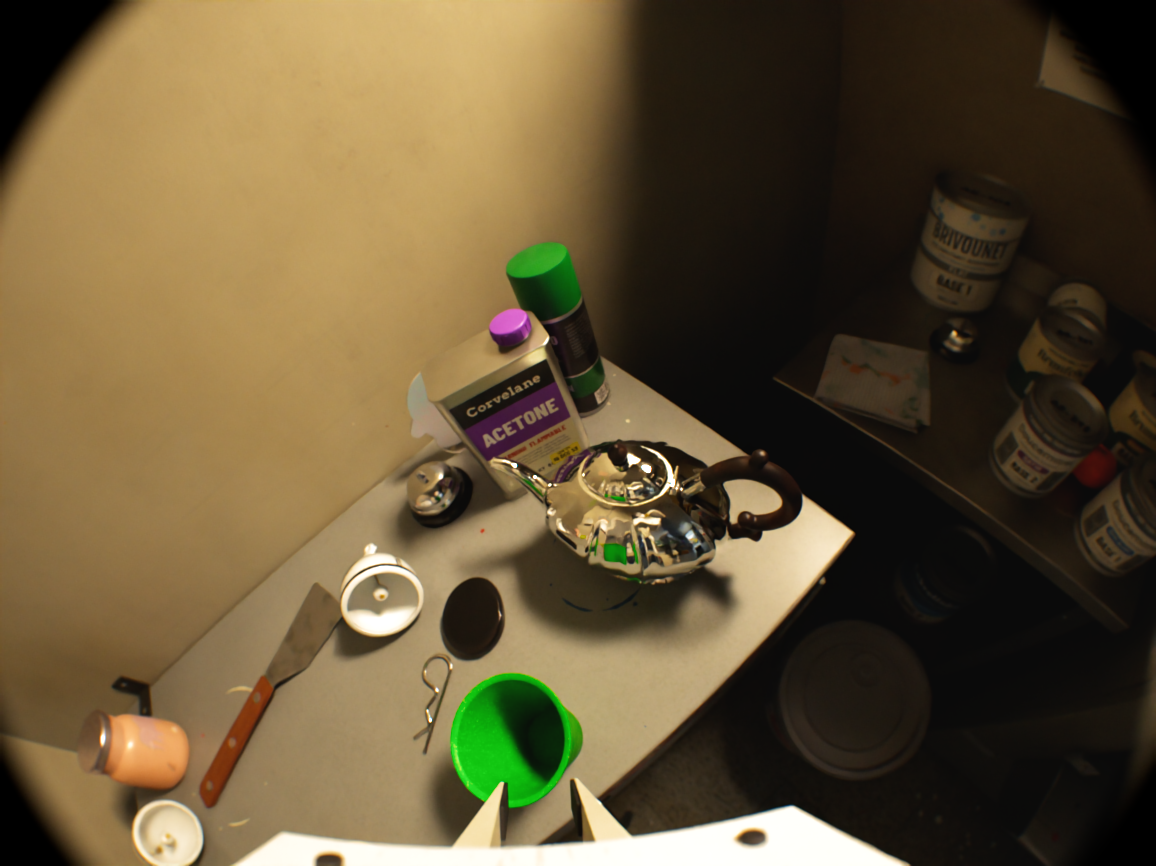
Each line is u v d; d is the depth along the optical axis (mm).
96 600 358
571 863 70
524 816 298
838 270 969
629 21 386
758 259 814
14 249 178
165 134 221
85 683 380
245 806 338
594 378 482
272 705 402
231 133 255
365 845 72
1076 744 367
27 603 291
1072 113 353
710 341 874
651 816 926
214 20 193
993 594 963
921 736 602
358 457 517
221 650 462
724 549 386
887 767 594
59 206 191
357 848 70
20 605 285
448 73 330
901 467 517
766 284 887
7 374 212
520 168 433
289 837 69
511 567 432
